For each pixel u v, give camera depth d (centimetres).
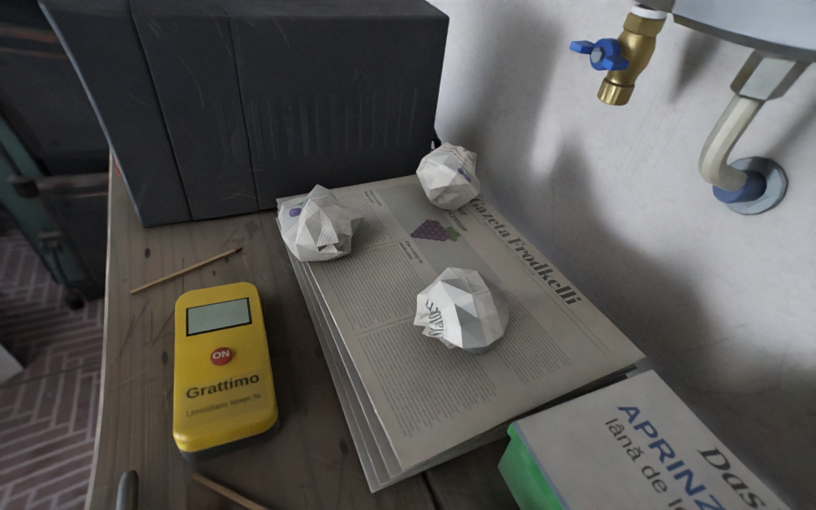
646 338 48.5
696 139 39.4
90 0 32.9
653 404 29.2
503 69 60.9
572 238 55.3
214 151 41.2
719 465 26.8
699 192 40.1
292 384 33.5
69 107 95.2
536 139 57.6
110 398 31.3
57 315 130.4
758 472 41.3
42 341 124.1
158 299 38.0
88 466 102.7
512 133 61.8
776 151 34.6
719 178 31.9
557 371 32.7
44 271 141.7
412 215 44.7
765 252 36.5
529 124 58.3
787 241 35.1
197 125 39.1
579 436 27.0
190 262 41.5
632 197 46.4
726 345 40.8
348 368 31.9
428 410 29.2
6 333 125.3
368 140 47.0
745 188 34.0
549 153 56.0
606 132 47.7
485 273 39.6
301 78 40.2
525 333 35.0
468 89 69.4
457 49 70.0
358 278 37.3
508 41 58.9
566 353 34.0
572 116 51.5
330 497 28.1
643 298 47.7
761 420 39.8
